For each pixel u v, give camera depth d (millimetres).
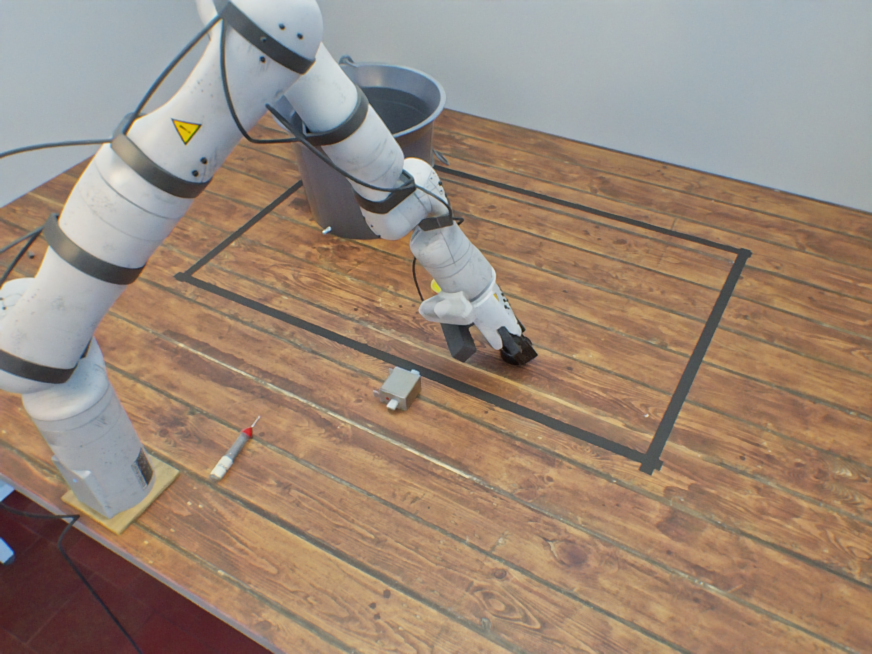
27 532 1815
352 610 842
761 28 1289
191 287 1274
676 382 1087
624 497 944
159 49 1680
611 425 1031
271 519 932
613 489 953
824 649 798
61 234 665
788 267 1277
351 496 955
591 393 1075
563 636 815
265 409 1067
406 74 1378
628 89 1484
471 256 954
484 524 920
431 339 1166
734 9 1292
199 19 1752
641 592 850
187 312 1227
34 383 742
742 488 950
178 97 604
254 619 837
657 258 1304
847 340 1143
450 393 1081
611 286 1251
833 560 874
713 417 1037
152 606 1667
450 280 959
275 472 985
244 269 1308
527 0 1474
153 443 1026
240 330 1191
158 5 1639
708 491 948
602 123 1561
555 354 1135
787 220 1379
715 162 1488
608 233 1362
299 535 915
